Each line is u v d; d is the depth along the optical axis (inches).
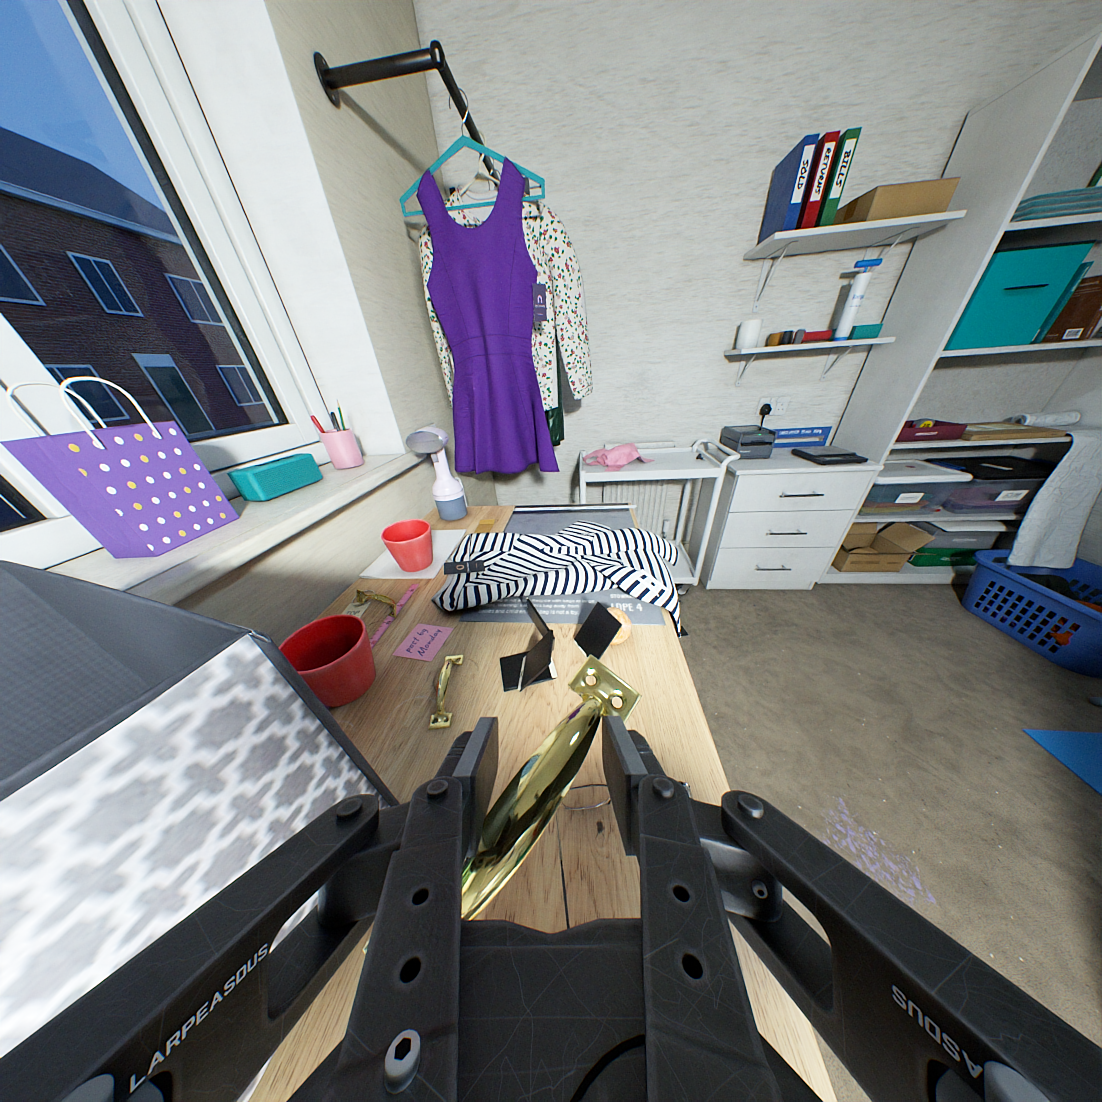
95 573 16.80
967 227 41.48
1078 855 30.59
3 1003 4.13
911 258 48.58
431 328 45.68
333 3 27.97
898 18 38.54
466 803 3.14
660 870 2.01
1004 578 52.70
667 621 21.14
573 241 52.15
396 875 1.98
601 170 47.58
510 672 18.20
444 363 46.55
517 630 21.35
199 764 5.80
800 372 59.04
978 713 42.72
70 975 4.65
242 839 6.67
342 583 28.72
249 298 28.82
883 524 72.49
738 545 61.85
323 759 8.34
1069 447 54.52
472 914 3.29
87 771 4.55
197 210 24.97
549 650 16.10
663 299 55.12
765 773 38.30
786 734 42.03
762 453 58.00
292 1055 8.30
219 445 26.40
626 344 59.19
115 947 5.06
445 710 16.59
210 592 18.60
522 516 37.99
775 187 44.92
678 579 64.48
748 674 50.28
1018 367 54.83
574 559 27.93
